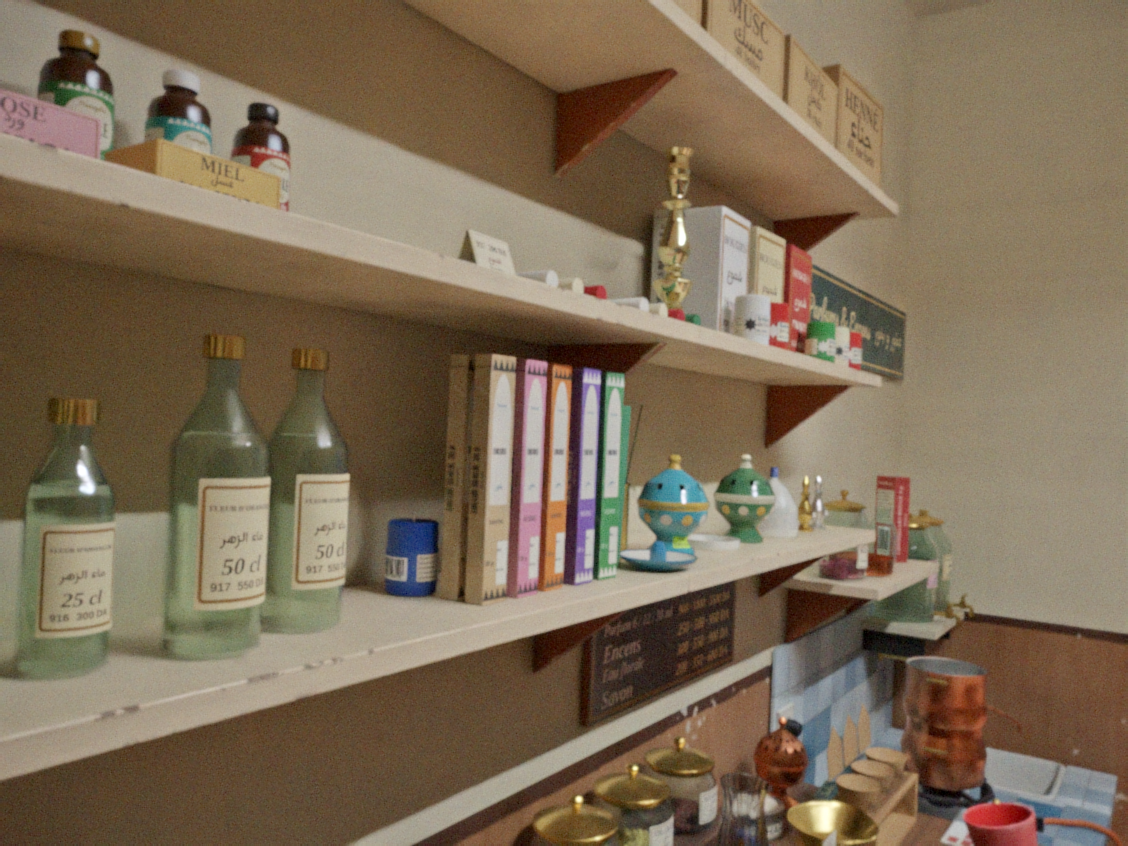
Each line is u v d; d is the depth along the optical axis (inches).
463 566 33.46
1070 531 95.24
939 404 103.12
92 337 26.92
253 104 28.77
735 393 66.04
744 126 49.85
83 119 19.90
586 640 49.54
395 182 37.05
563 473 36.82
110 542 22.25
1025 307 98.40
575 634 44.36
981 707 76.97
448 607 32.06
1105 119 94.68
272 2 31.85
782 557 52.12
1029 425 97.79
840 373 60.07
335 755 35.25
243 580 24.03
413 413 38.30
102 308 27.14
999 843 54.36
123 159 22.22
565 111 45.77
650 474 55.71
